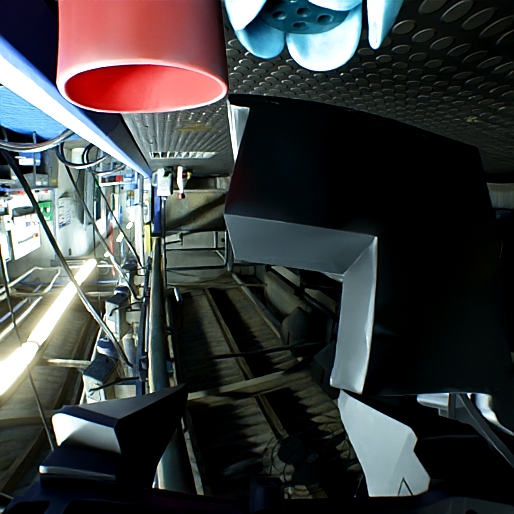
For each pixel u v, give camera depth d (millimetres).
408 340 154
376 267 169
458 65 228
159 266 1936
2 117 2663
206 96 185
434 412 1513
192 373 3435
